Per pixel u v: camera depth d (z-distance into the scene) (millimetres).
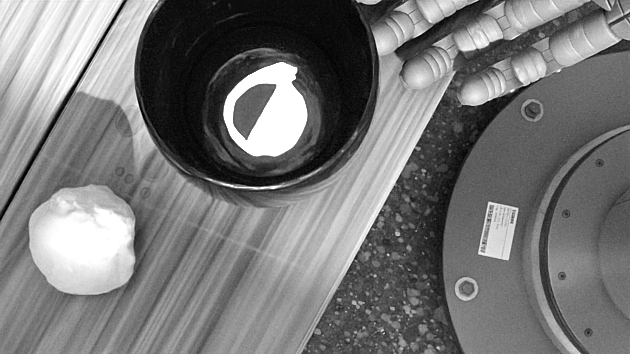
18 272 481
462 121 1357
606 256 1162
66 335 478
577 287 1196
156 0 492
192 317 479
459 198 1300
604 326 1192
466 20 491
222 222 483
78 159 486
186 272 481
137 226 483
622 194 1206
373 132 487
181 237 482
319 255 482
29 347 478
